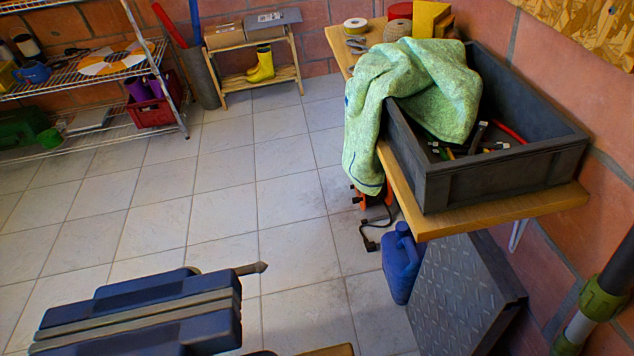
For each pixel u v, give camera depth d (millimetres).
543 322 694
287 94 2461
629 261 411
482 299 800
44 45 2157
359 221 1610
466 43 677
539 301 693
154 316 266
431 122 609
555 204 505
